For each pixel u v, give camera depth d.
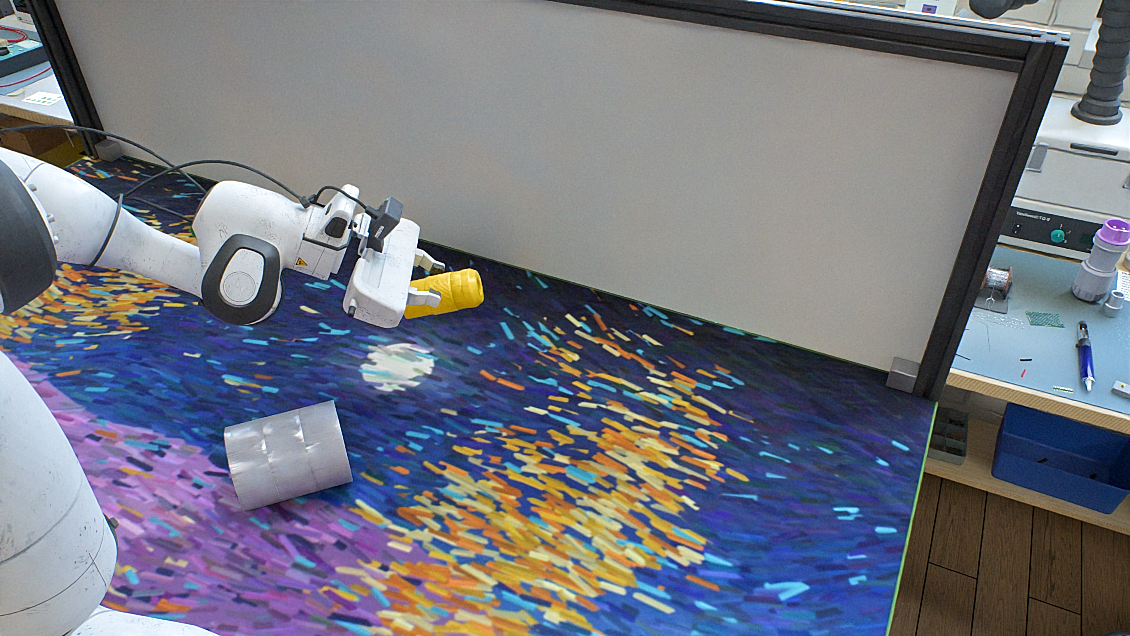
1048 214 1.704
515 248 1.586
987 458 2.133
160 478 1.210
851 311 1.335
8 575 0.467
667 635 1.009
